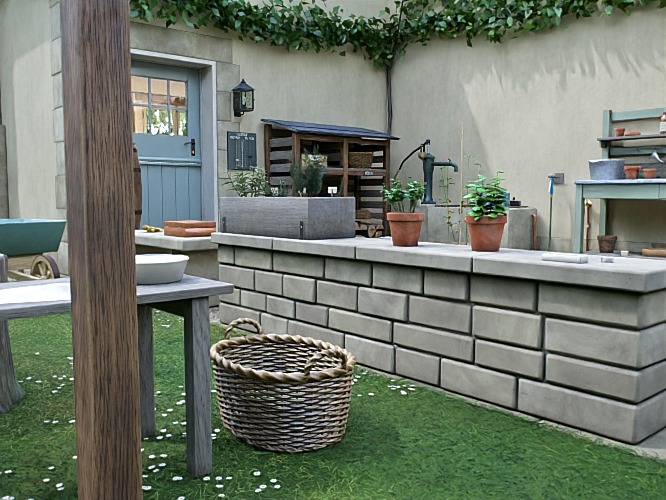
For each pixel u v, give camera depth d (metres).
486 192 2.368
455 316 2.319
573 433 1.943
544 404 2.055
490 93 6.936
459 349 2.308
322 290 2.891
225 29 6.382
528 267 2.036
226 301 3.535
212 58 6.439
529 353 2.084
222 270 3.542
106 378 0.989
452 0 6.981
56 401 2.238
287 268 3.079
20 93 6.494
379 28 7.946
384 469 1.688
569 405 1.988
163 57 6.097
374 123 7.997
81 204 0.958
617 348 1.865
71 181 0.986
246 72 6.718
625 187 5.341
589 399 1.936
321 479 1.629
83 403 1.002
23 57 6.347
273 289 3.177
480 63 7.012
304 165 6.639
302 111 7.239
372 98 7.945
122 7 0.967
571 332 1.973
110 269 0.982
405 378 2.537
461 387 2.308
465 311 2.283
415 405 2.220
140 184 5.499
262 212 3.227
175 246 3.911
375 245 2.668
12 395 2.219
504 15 6.630
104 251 0.974
